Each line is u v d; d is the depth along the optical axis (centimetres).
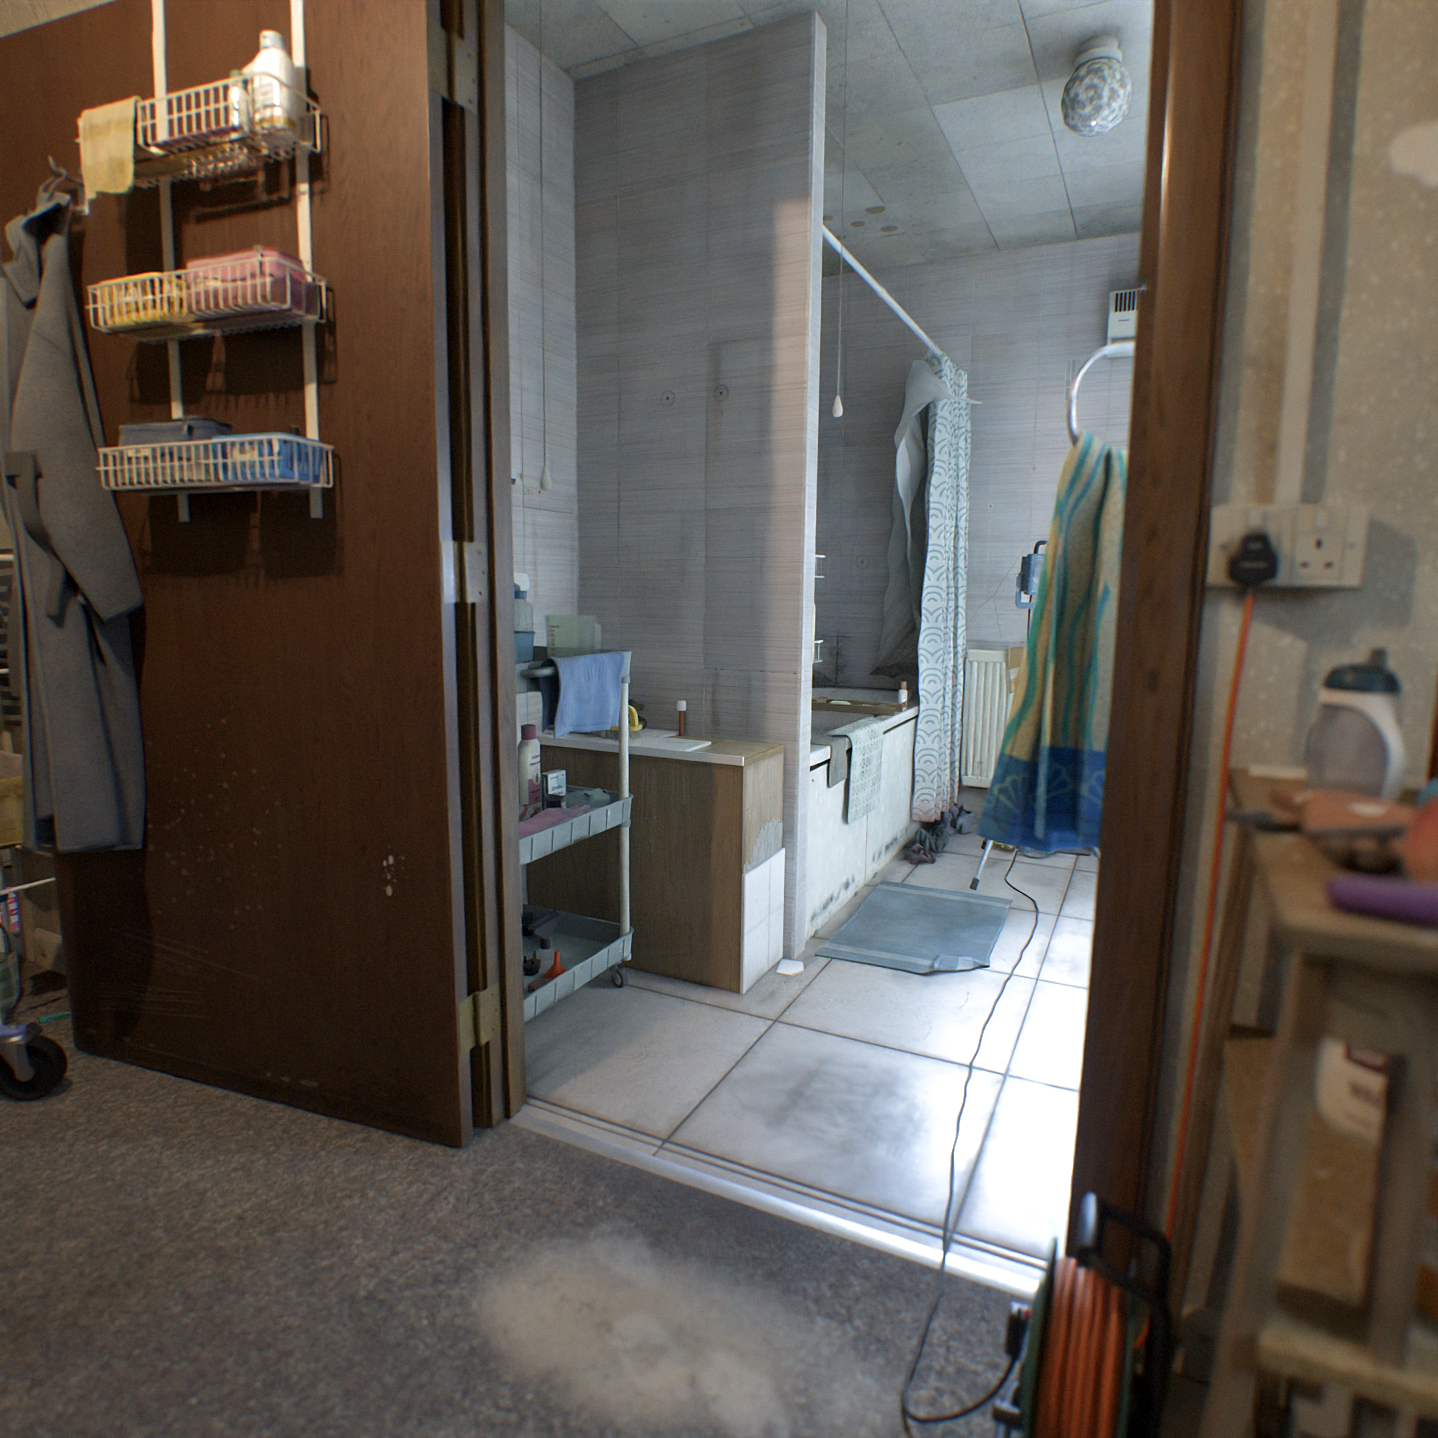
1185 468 99.6
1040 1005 216.1
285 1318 120.2
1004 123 258.4
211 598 159.0
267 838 162.4
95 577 153.6
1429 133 87.1
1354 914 55.0
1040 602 127.9
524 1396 109.1
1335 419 94.0
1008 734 130.9
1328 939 52.6
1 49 158.5
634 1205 144.5
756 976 227.9
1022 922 270.6
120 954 179.9
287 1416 105.5
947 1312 122.8
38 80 156.5
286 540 151.8
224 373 151.4
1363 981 53.7
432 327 137.2
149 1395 107.5
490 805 157.6
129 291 141.0
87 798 155.3
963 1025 206.0
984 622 380.7
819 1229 139.3
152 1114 166.7
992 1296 125.7
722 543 236.7
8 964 205.6
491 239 145.1
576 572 258.3
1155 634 103.4
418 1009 156.4
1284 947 53.7
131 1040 182.5
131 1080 178.1
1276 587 98.5
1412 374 90.5
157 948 176.0
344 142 137.9
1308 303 92.4
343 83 136.6
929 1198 146.6
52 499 149.1
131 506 162.4
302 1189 146.8
